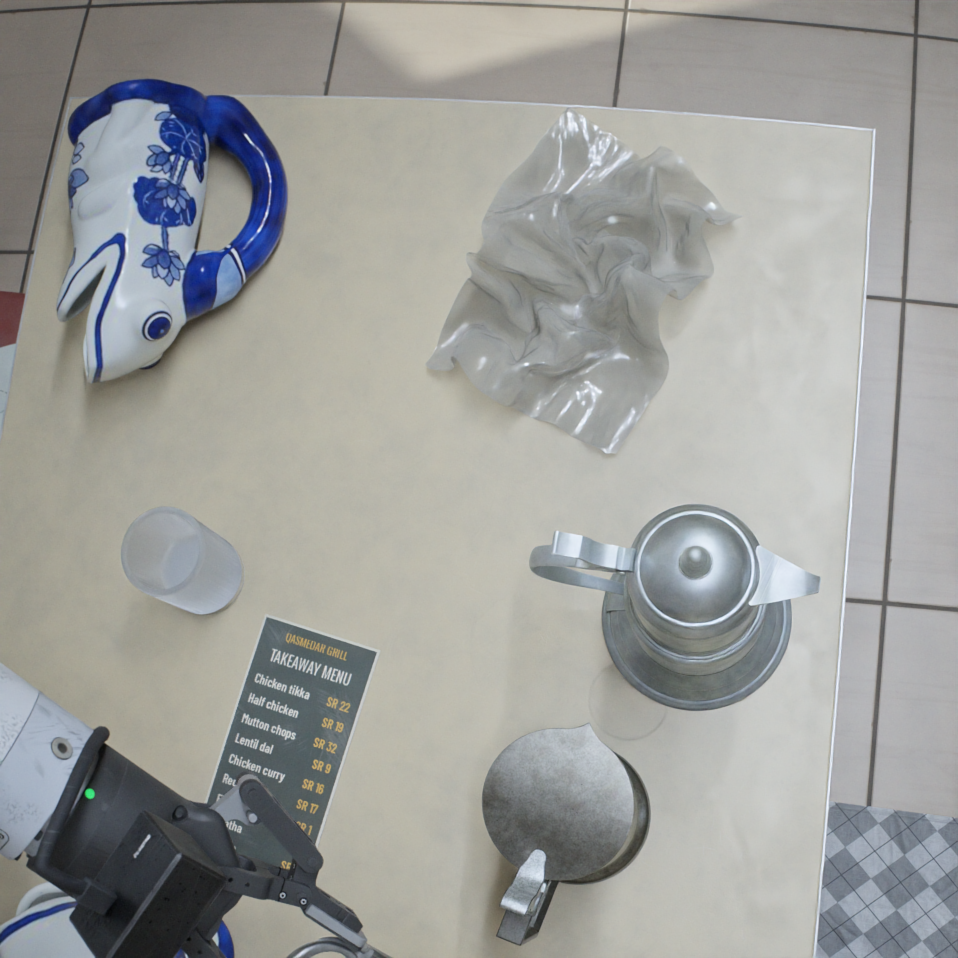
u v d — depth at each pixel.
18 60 2.153
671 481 1.310
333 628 1.297
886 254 2.109
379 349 1.323
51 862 0.749
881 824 1.558
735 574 1.053
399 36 2.150
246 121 1.301
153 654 1.294
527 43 2.147
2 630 1.297
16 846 0.741
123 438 1.316
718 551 1.051
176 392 1.320
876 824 1.558
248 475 1.311
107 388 1.321
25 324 1.328
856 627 2.052
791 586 1.078
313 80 2.143
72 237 1.337
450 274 1.331
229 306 1.329
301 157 1.344
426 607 1.298
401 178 1.341
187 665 1.293
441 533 1.305
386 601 1.299
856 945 1.545
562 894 1.272
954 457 2.077
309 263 1.333
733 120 1.346
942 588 2.058
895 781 2.030
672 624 1.068
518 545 1.304
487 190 1.339
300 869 0.822
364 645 1.294
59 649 1.295
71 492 1.310
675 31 2.149
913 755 2.033
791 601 1.298
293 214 1.338
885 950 1.544
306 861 0.817
